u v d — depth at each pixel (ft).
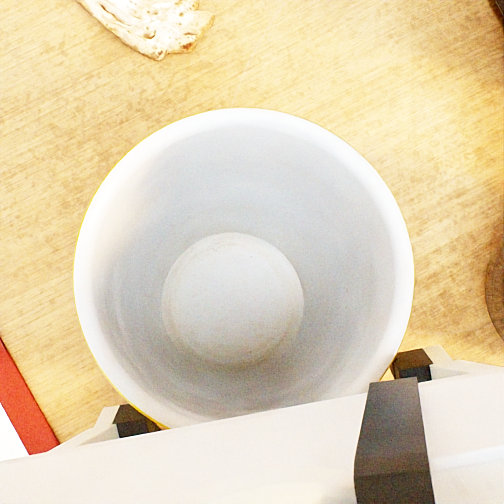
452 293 1.021
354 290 0.825
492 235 1.034
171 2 1.038
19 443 0.962
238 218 0.959
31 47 1.046
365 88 1.055
